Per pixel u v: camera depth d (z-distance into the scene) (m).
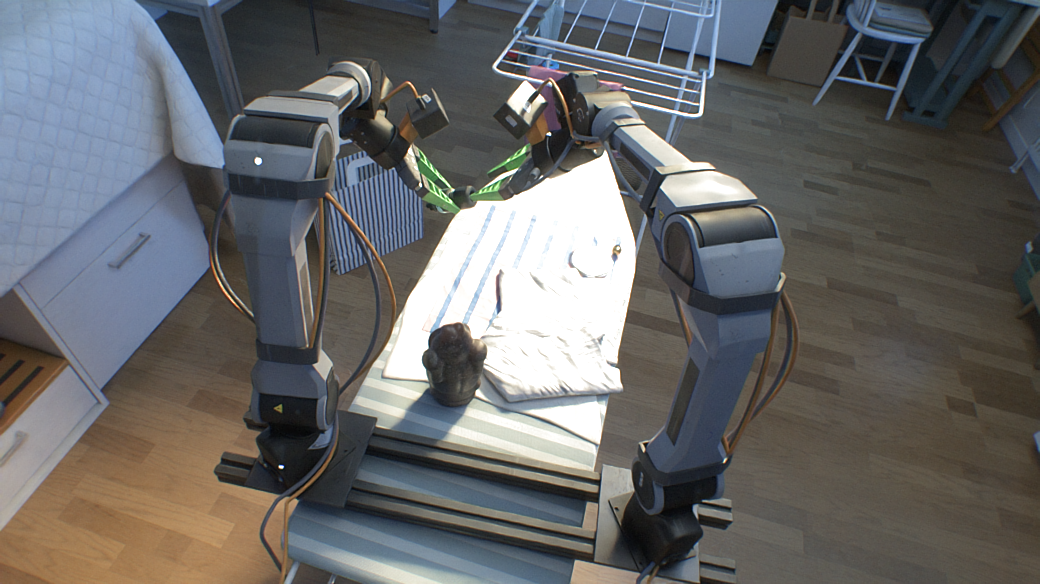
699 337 0.527
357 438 0.796
